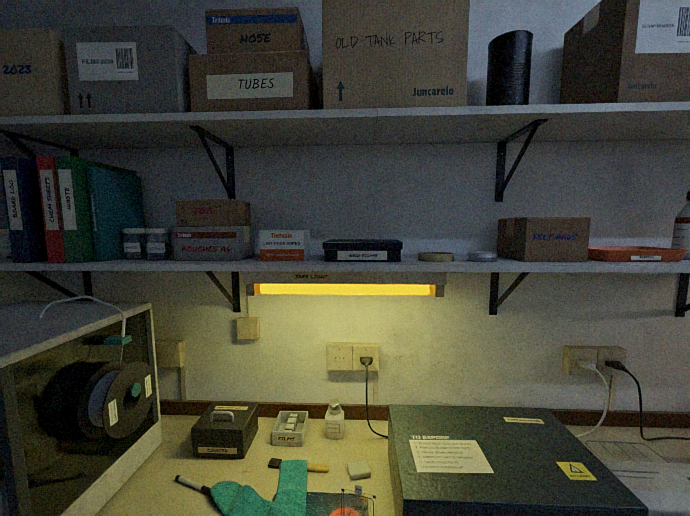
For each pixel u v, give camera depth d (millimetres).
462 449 679
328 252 790
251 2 914
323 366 1035
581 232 753
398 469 628
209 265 756
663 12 662
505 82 763
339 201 969
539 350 994
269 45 728
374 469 827
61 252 783
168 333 1048
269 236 800
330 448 906
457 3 671
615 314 969
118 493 756
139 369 738
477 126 770
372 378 1032
